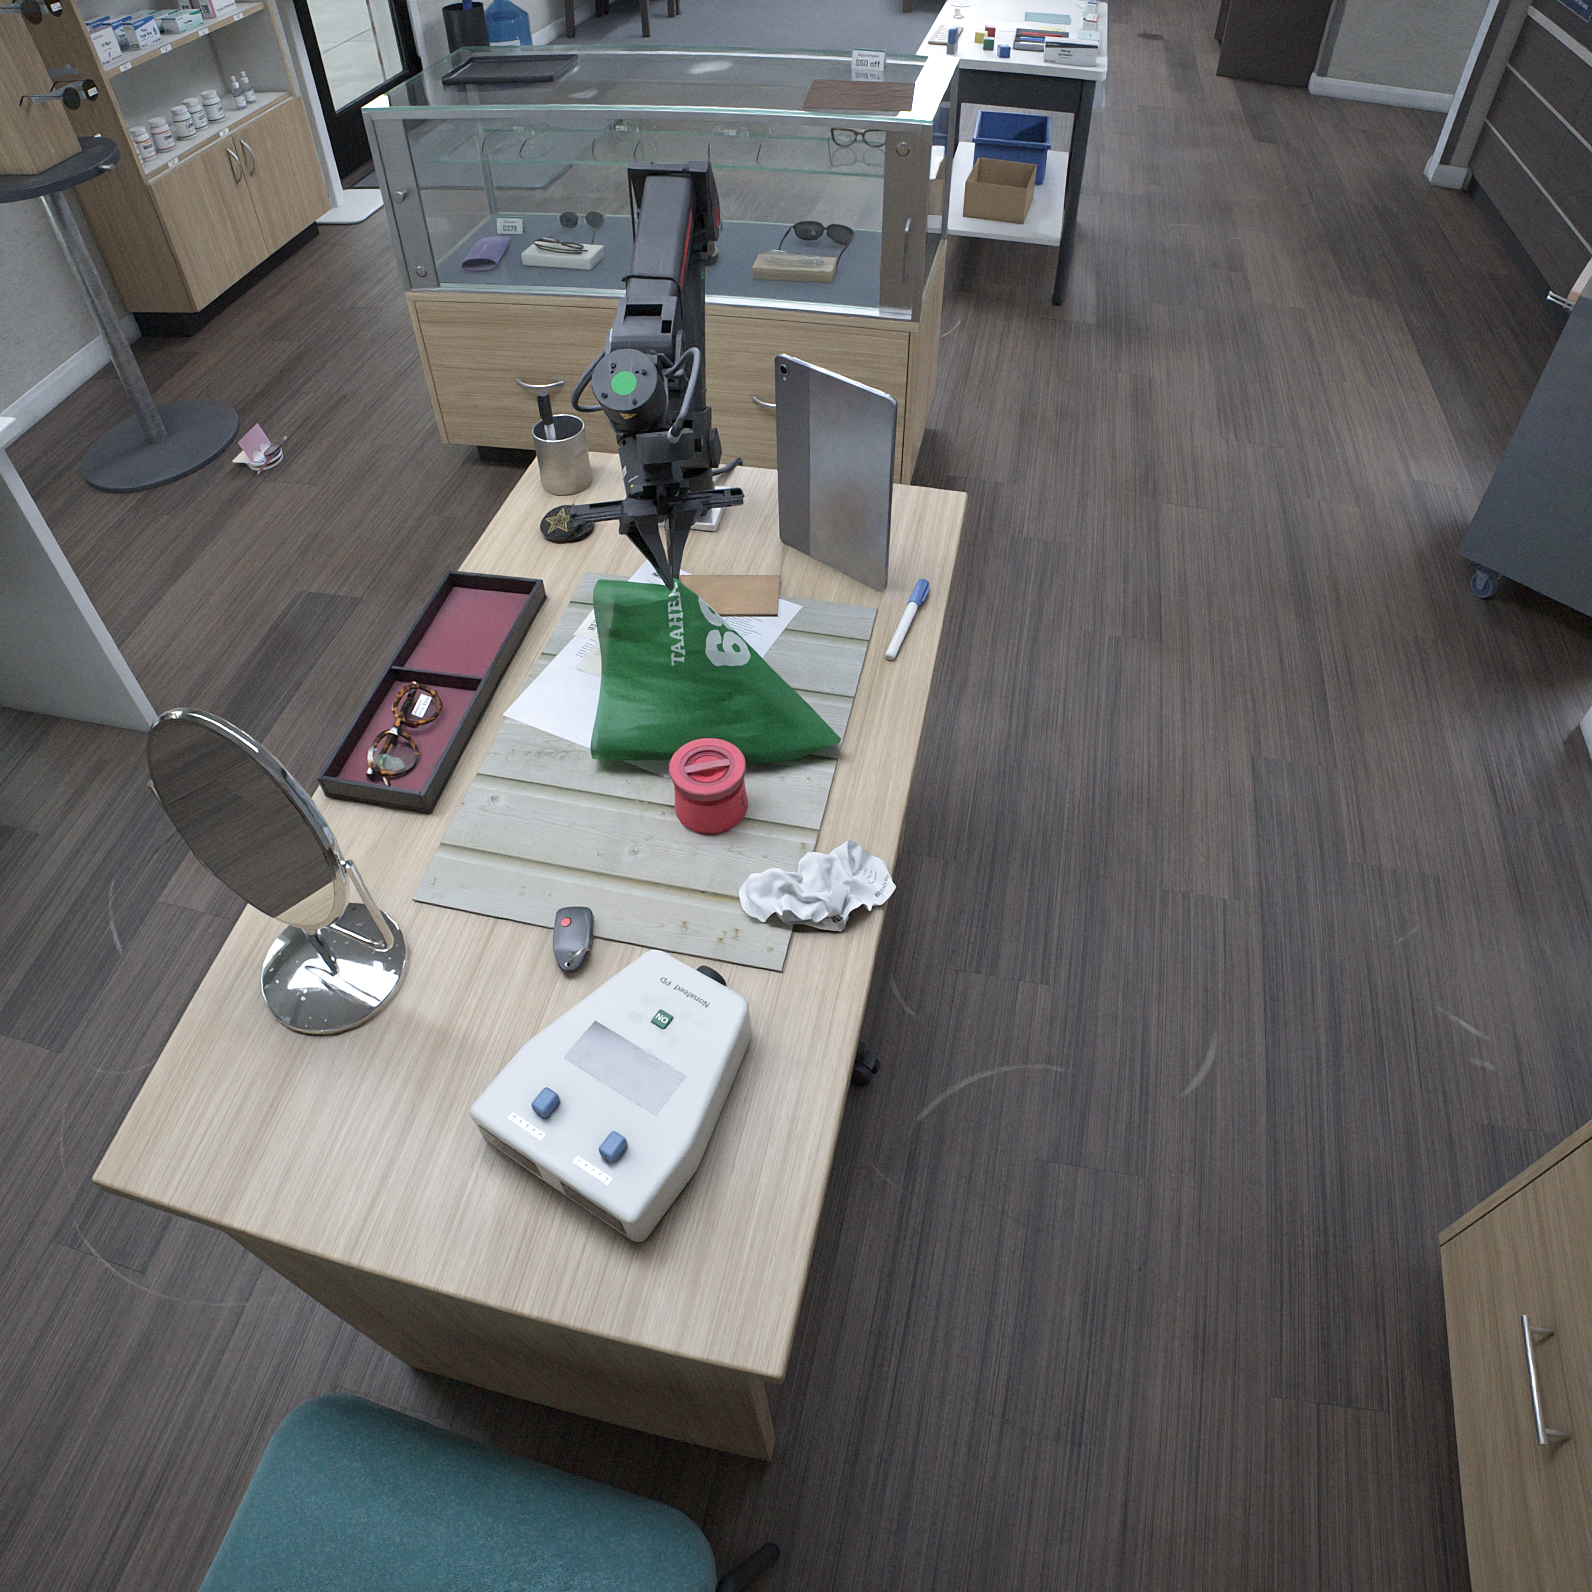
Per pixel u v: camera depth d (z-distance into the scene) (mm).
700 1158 844
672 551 1054
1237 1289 1474
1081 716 2208
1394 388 3127
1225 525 2636
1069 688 2260
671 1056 854
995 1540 1273
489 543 1372
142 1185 828
